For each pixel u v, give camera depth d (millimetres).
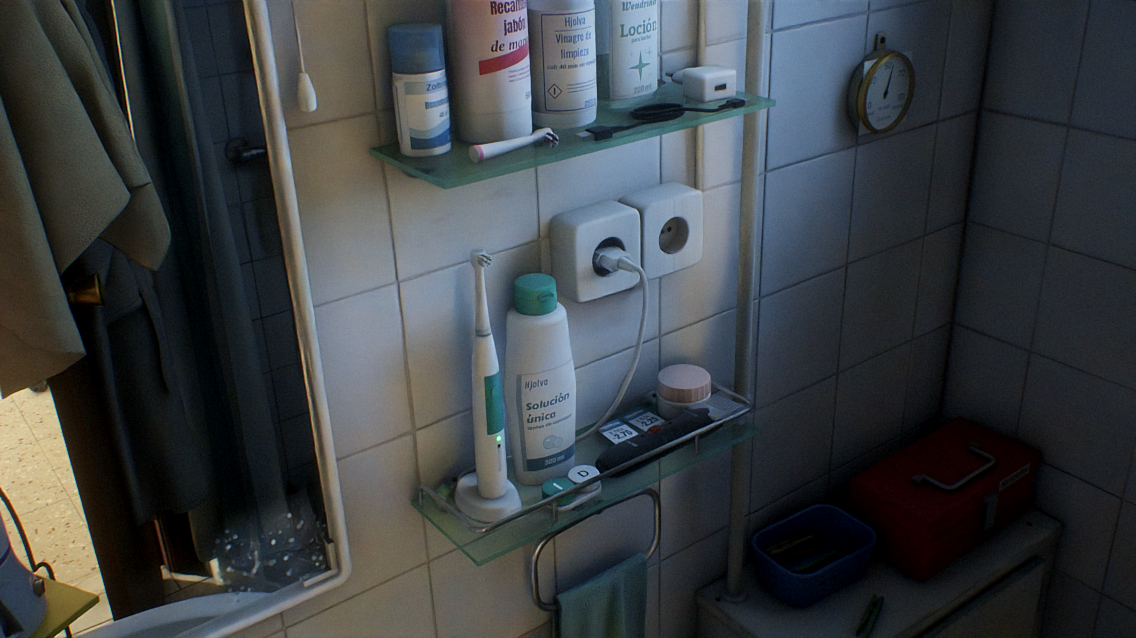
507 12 826
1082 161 1299
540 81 891
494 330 1026
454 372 1014
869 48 1219
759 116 1084
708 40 1070
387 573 1046
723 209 1162
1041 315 1402
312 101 792
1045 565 1481
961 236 1461
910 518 1340
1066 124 1303
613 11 912
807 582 1300
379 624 1061
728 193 1158
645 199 1053
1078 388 1389
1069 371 1393
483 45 831
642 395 1182
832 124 1224
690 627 1382
